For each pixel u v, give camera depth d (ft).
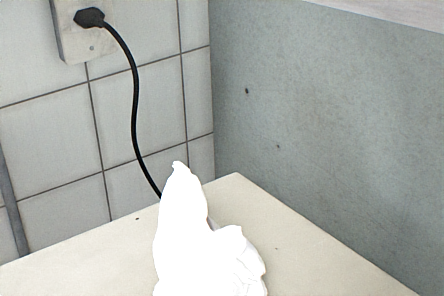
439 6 1.493
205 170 2.989
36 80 2.374
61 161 2.599
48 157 2.561
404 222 1.857
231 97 2.618
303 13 1.987
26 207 2.631
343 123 1.977
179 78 2.665
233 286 1.371
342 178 2.075
